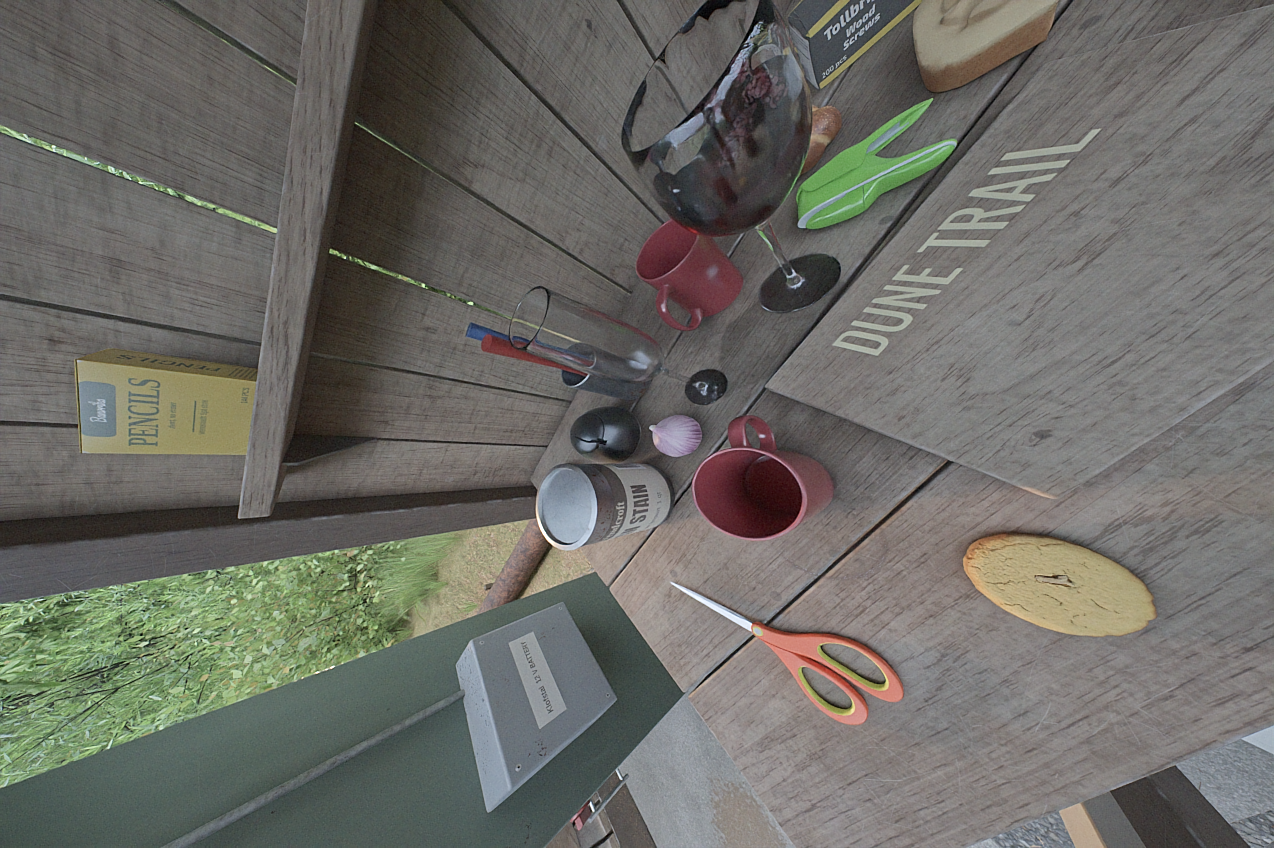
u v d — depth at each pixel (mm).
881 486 220
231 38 190
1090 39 186
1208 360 135
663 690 795
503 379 435
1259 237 132
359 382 337
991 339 182
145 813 395
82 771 406
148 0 169
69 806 381
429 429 417
